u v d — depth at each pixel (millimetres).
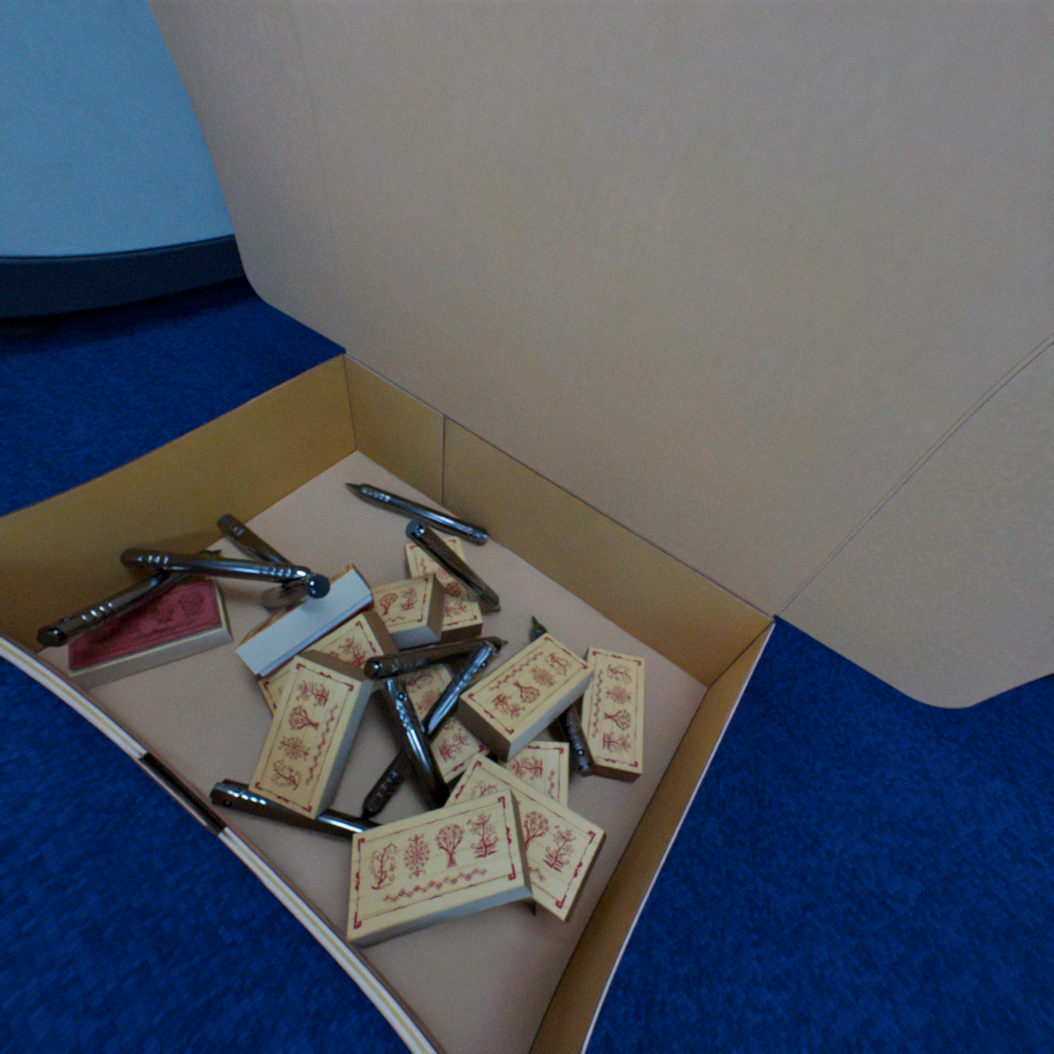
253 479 411
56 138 443
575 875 259
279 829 312
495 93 246
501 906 306
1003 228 185
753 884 335
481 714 306
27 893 292
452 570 350
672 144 219
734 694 308
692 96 207
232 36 311
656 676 405
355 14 265
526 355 321
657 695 396
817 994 311
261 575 351
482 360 343
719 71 200
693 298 248
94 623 308
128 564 350
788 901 333
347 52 277
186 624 349
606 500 352
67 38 430
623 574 384
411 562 402
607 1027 287
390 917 237
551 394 327
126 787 316
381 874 249
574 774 354
